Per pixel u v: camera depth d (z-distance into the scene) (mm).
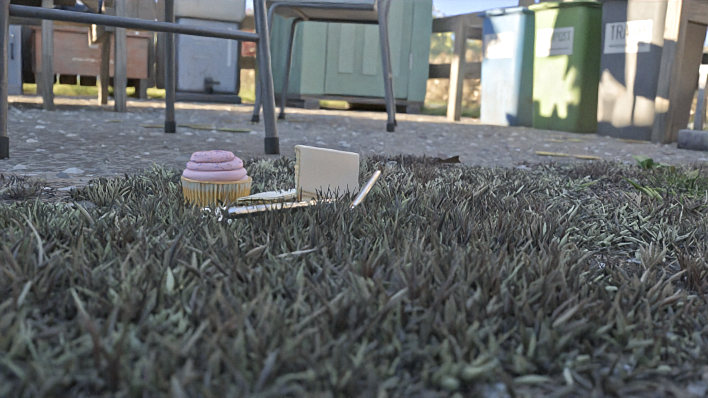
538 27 3125
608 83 2756
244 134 1500
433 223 486
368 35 4512
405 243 366
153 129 1475
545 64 3101
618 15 2677
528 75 3344
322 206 478
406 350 256
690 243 488
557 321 266
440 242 421
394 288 304
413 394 219
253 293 279
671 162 1450
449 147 1477
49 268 300
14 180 626
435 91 33065
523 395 216
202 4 4588
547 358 242
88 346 221
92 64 4339
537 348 253
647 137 2612
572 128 2996
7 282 281
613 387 222
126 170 758
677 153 1839
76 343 248
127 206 490
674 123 2419
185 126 1633
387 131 2014
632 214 614
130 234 368
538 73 3150
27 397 196
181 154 972
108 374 211
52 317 253
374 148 1286
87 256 346
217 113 2651
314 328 246
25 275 273
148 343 224
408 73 4741
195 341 239
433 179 740
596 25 2904
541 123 3158
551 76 3070
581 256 385
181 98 4656
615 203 656
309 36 4318
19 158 809
